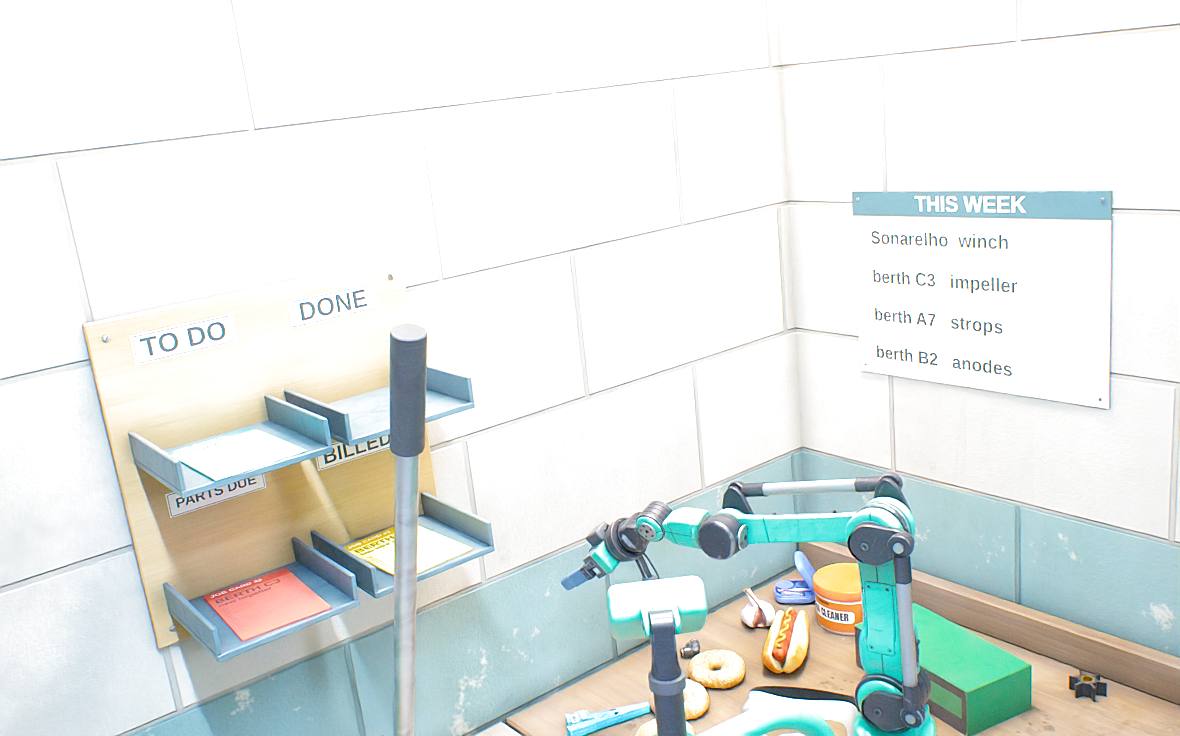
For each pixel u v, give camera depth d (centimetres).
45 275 116.6
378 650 149.3
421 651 153.7
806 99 177.6
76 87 115.7
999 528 168.6
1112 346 147.0
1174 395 142.0
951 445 171.8
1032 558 165.2
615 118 160.6
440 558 133.4
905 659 115.0
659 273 170.5
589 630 172.8
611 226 163.2
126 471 123.7
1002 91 150.4
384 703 151.2
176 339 124.9
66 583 122.7
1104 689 152.6
